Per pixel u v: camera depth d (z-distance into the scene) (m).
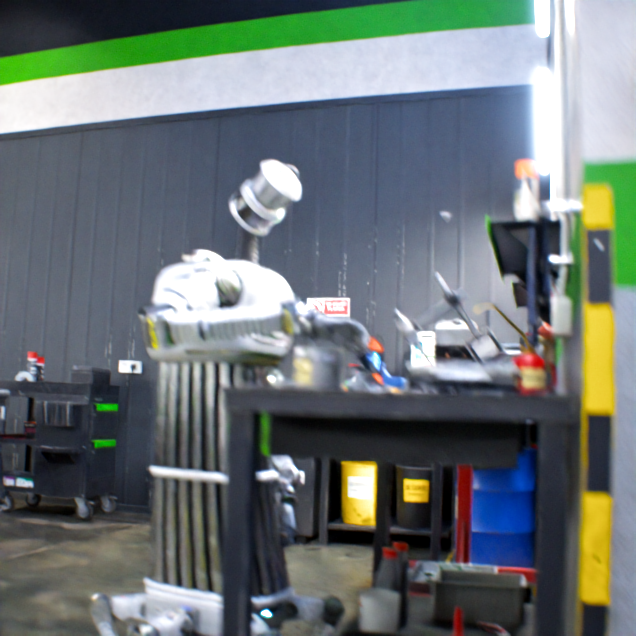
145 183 5.690
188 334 1.733
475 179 4.957
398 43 5.226
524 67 4.944
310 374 1.372
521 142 4.891
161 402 2.179
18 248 5.974
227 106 5.562
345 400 1.315
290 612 2.145
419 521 4.345
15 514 4.969
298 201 5.306
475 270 4.889
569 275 1.825
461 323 2.897
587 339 1.183
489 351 1.450
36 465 4.975
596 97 1.224
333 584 3.434
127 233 5.685
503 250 2.185
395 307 5.016
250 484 1.364
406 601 2.181
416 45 5.186
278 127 5.419
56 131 5.993
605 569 1.133
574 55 1.363
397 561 2.218
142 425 5.461
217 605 1.983
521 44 4.968
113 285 5.665
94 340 5.662
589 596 1.135
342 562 3.940
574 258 1.586
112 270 5.682
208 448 2.081
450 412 1.260
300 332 1.713
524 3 4.993
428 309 4.947
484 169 4.947
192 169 5.585
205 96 5.628
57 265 5.840
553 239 1.859
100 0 6.036
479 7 5.083
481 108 4.999
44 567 3.474
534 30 4.952
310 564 3.864
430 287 4.960
